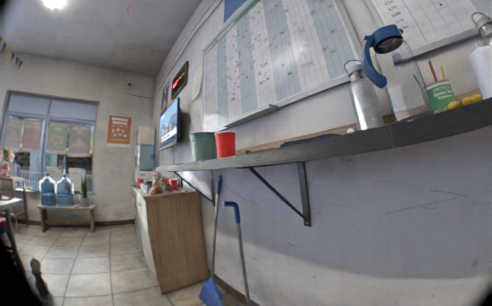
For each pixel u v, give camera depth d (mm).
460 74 319
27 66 1518
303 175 670
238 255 921
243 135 983
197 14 1916
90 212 1802
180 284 971
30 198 1303
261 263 783
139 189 1428
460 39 299
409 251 361
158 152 2545
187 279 1021
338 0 597
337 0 600
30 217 1198
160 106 2712
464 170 298
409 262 350
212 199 1165
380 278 397
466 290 176
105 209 2224
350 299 442
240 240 765
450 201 312
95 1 1411
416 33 399
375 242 444
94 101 2518
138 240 1625
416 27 398
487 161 250
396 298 334
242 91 1004
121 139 2722
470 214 259
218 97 1206
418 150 402
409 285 323
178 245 1077
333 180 586
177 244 1075
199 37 1711
